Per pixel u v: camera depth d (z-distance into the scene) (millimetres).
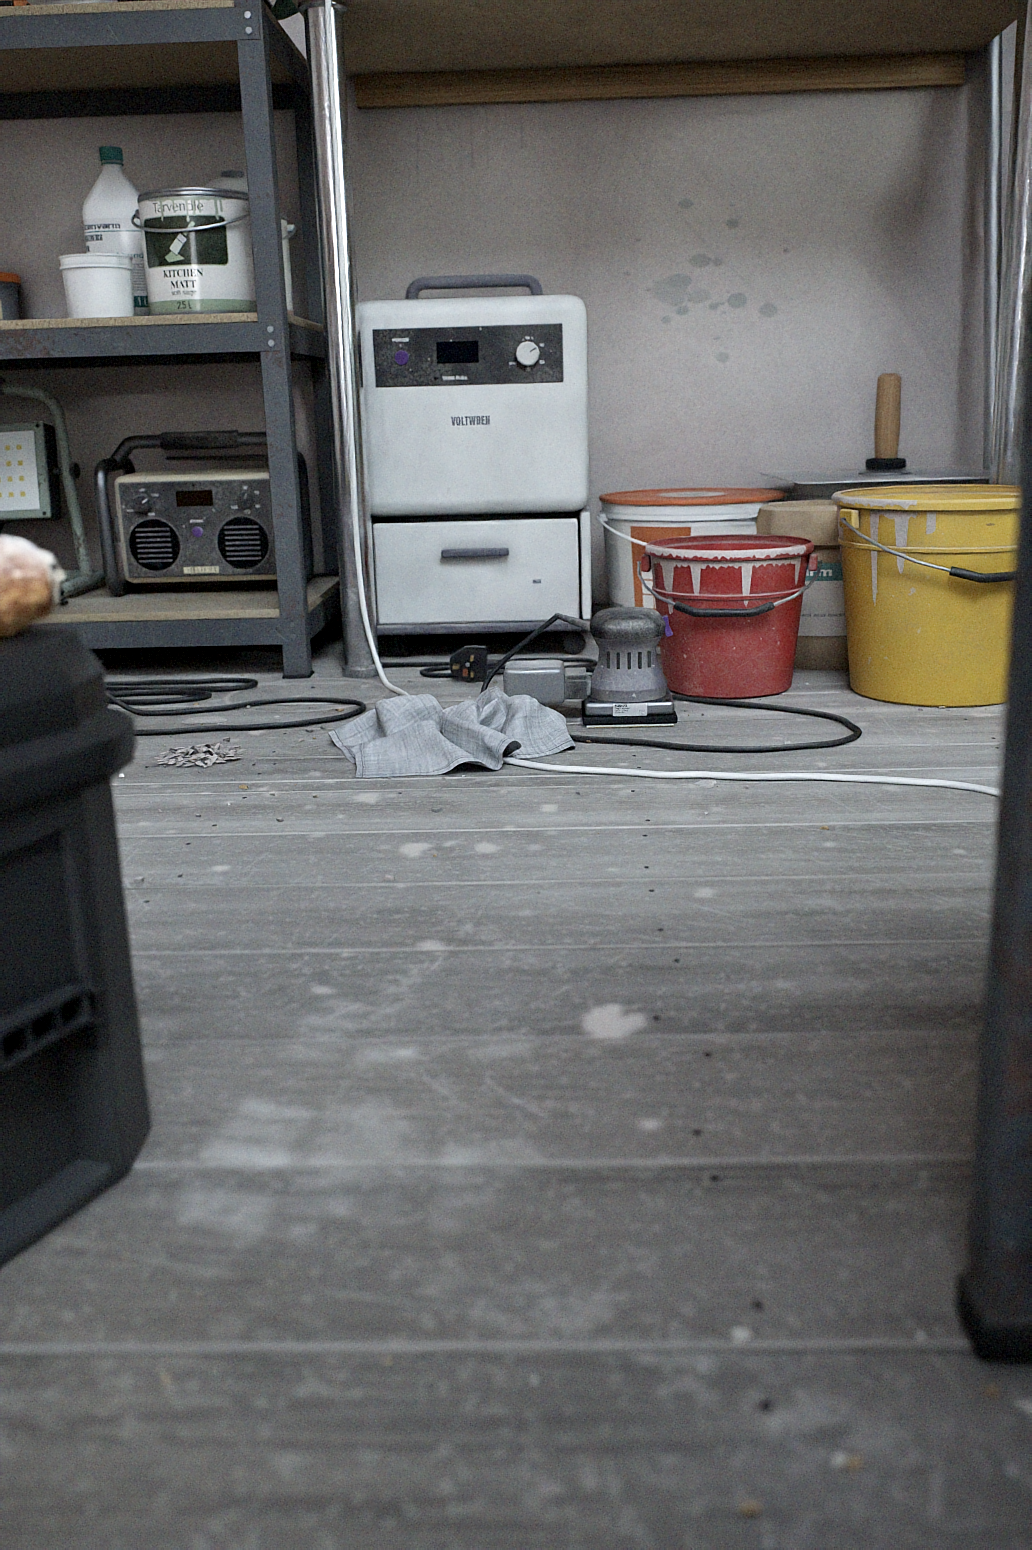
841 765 1411
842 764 1415
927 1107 732
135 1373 547
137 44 1886
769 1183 666
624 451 2267
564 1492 481
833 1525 463
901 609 1635
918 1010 847
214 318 1828
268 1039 834
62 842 631
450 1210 651
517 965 932
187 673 2018
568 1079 774
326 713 1726
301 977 923
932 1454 493
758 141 2137
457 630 2042
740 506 1981
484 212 2176
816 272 2185
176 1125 736
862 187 2150
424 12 1788
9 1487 490
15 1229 626
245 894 1085
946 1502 471
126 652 2210
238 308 1891
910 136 2129
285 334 1838
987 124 2058
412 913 1034
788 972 908
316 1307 583
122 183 1968
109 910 670
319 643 2241
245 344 1833
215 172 2171
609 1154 695
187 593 2126
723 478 2274
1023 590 473
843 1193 655
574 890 1073
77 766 621
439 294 2210
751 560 1670
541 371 1938
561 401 1950
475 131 2145
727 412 2246
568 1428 511
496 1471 491
